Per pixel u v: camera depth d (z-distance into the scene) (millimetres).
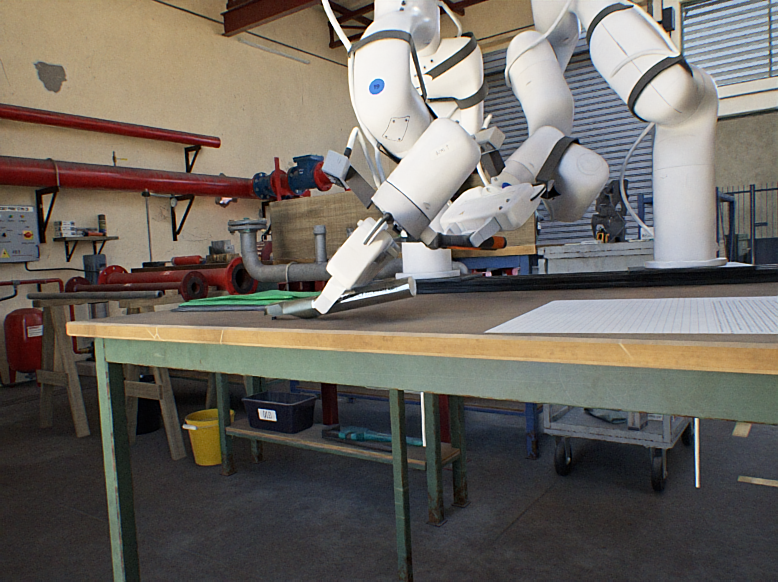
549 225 8432
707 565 1695
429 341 576
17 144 5217
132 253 6083
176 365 841
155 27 6302
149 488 2536
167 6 6419
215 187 6513
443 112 1144
